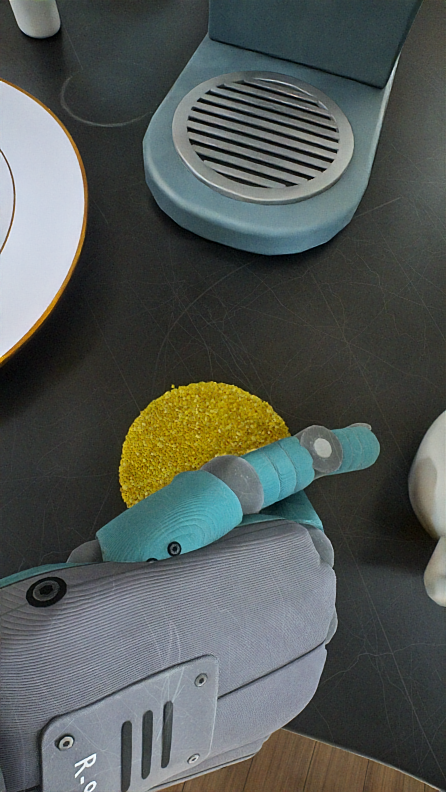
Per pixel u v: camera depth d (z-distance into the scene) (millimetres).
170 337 257
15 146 271
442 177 306
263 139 273
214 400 243
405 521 229
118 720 88
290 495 154
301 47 286
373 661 208
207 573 107
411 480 221
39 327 233
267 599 110
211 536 115
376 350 260
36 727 80
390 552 224
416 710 201
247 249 267
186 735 101
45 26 326
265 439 237
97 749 86
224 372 251
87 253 272
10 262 244
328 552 127
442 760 195
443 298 273
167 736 97
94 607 93
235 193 254
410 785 959
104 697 87
